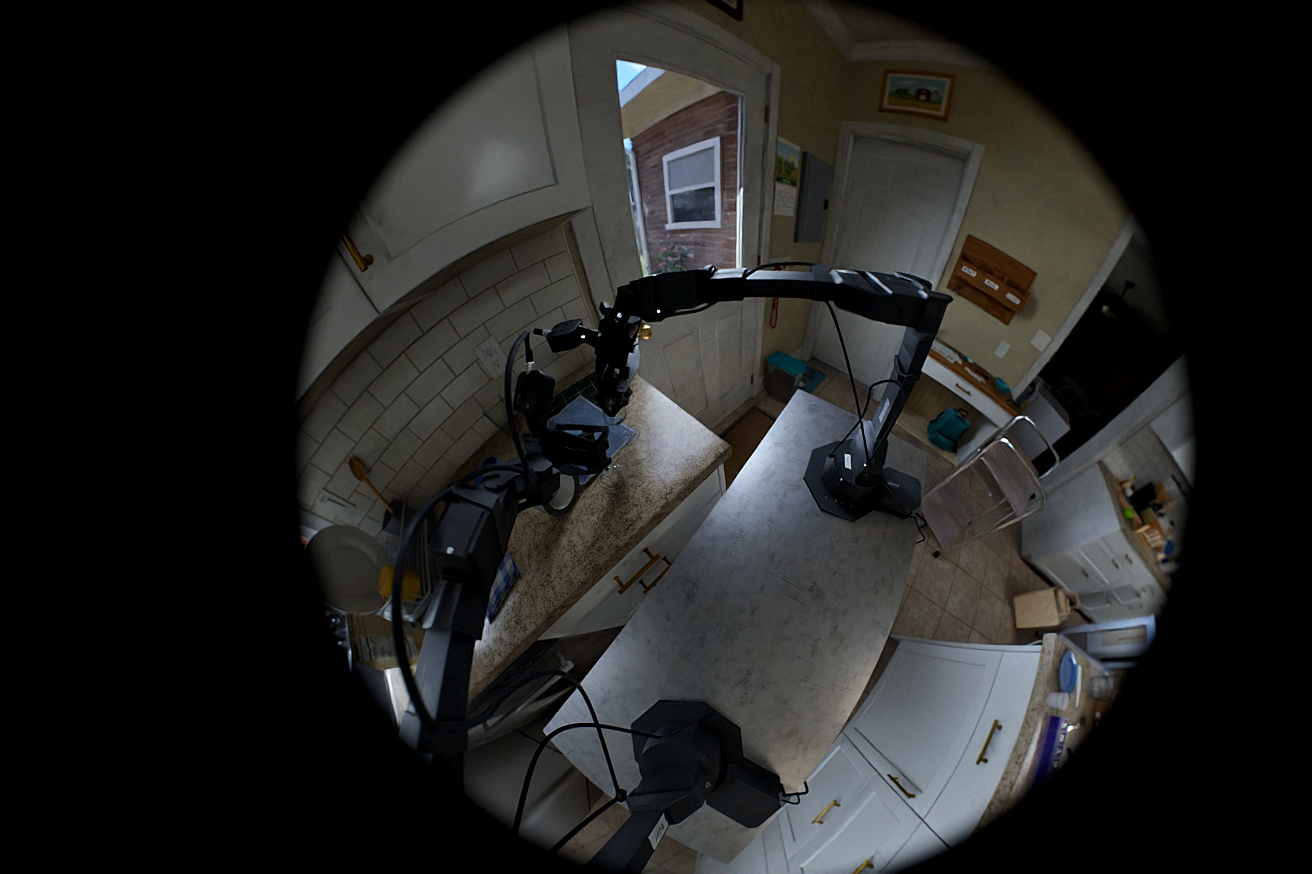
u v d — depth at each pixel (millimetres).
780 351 1831
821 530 450
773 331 1564
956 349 1156
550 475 200
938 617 854
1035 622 512
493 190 94
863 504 474
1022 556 939
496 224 130
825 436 600
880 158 682
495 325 357
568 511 369
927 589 973
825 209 1046
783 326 1633
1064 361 1825
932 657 503
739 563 410
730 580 390
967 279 786
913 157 553
